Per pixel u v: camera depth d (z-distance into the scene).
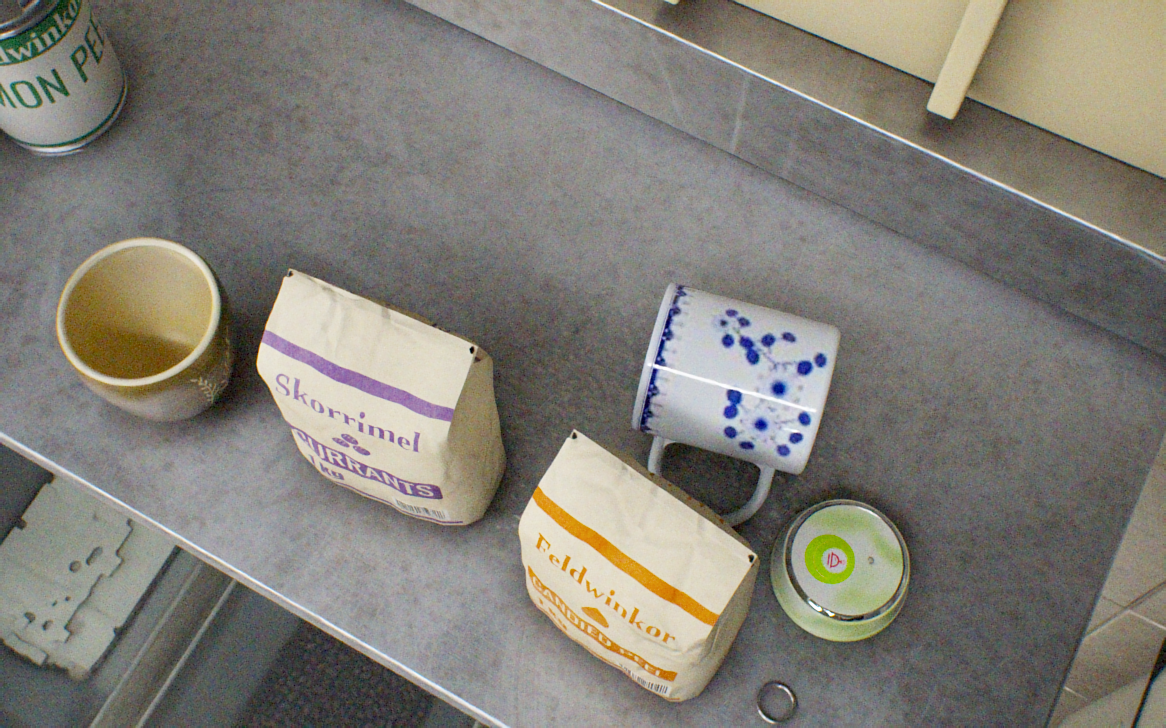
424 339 0.626
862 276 0.823
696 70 0.290
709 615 0.588
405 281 0.822
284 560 0.753
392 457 0.660
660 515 0.594
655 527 0.595
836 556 0.726
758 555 0.754
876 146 0.280
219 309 0.716
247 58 0.886
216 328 0.713
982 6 0.240
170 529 0.760
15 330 0.809
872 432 0.783
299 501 0.767
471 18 0.318
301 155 0.857
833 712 0.720
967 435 0.782
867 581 0.721
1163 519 0.988
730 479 0.771
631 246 0.831
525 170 0.852
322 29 0.895
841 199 0.302
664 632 0.599
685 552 0.591
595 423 0.785
